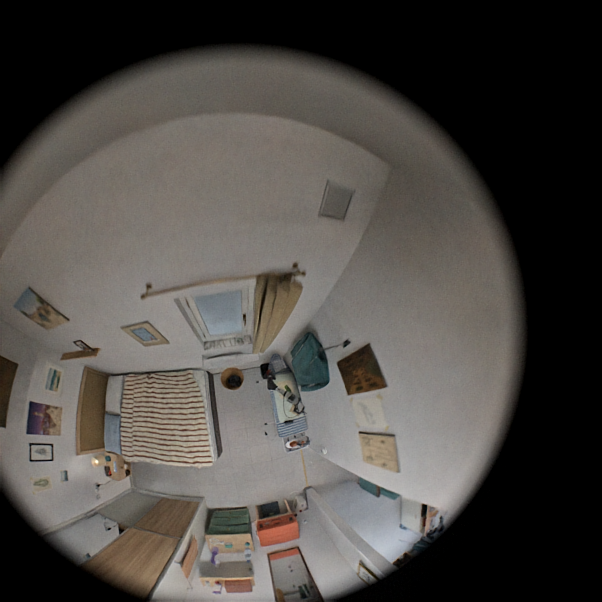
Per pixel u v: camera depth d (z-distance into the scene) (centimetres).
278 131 15.2
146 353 127.8
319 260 62.5
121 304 65.2
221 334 134.5
